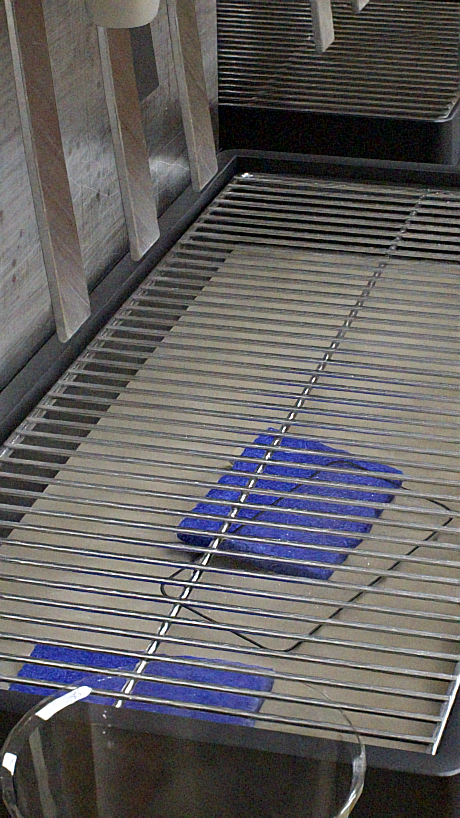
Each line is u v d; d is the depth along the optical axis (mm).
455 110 1324
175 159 1180
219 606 795
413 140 1315
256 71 1422
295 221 1260
